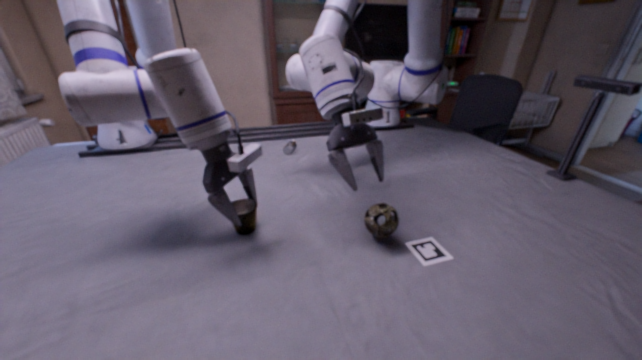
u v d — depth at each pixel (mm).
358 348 414
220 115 527
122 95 528
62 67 1989
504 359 401
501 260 580
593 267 564
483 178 917
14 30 1677
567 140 2925
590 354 409
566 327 447
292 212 730
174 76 467
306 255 588
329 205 762
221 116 529
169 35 940
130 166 975
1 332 431
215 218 703
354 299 490
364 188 849
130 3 836
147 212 724
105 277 530
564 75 2872
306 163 1012
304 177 911
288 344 418
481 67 2985
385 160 1043
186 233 649
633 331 442
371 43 2436
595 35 2583
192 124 500
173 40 970
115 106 529
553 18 2901
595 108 813
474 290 510
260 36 2253
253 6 2144
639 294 506
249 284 518
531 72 3192
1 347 410
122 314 460
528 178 920
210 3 2059
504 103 1858
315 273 543
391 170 965
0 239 624
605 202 789
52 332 431
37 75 1817
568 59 2819
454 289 512
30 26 1814
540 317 462
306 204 766
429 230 668
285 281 525
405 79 1209
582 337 432
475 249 609
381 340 425
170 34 943
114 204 757
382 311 470
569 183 891
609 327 447
